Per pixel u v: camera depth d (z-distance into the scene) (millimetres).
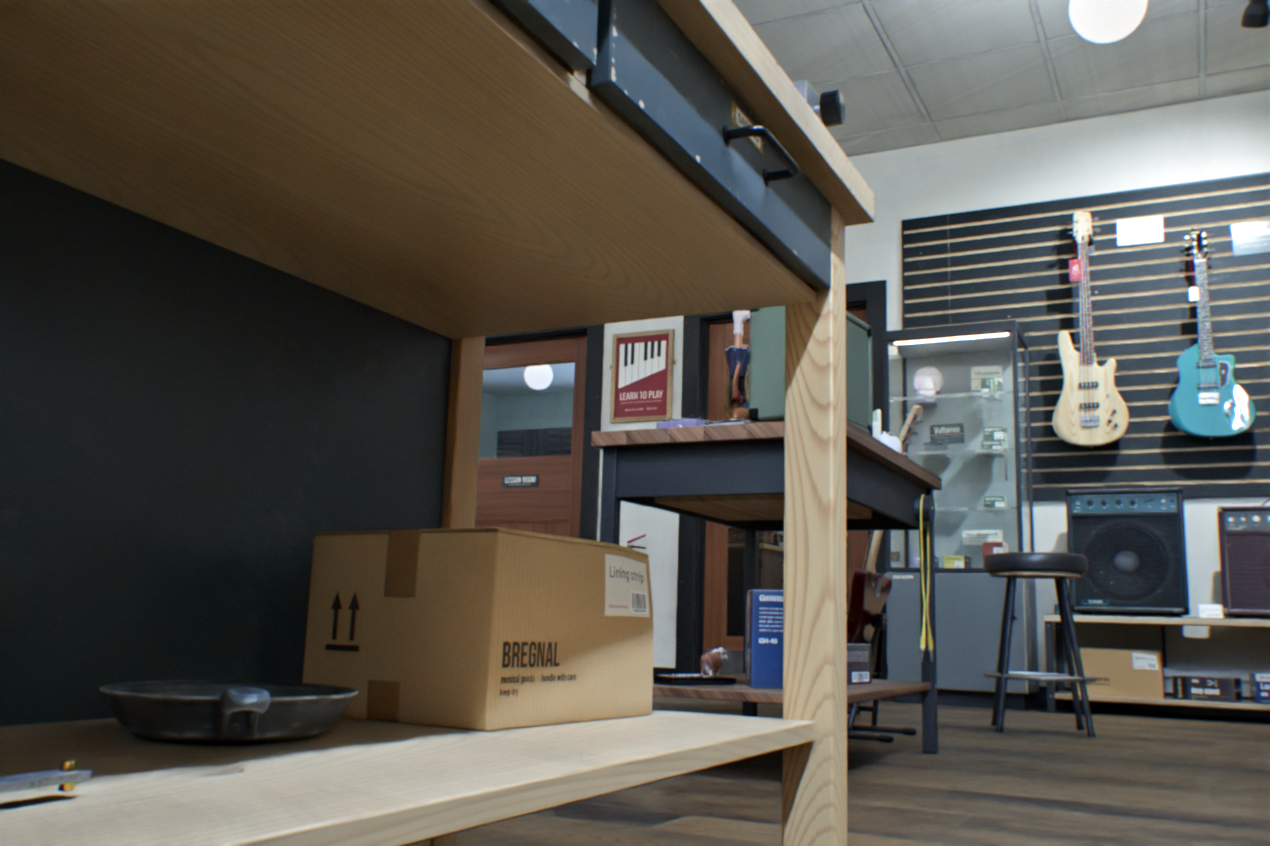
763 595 2594
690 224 1117
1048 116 5696
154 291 1147
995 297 5734
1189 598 5130
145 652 1115
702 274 1275
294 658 1297
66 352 1054
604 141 930
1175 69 5191
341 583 1180
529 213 1100
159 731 870
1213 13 4721
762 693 2368
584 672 1182
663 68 947
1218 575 5095
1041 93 5458
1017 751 3208
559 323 1504
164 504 1145
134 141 960
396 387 1489
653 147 990
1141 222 5479
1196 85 5335
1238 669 4998
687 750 967
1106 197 5576
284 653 1283
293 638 1297
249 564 1243
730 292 1341
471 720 1060
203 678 1178
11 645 991
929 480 3088
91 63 824
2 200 1005
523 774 768
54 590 1030
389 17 748
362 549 1172
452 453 1575
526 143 939
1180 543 4815
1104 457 5375
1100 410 5303
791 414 1361
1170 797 2373
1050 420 5513
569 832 1769
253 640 1242
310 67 820
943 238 5907
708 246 1180
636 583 1283
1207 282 5306
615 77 865
